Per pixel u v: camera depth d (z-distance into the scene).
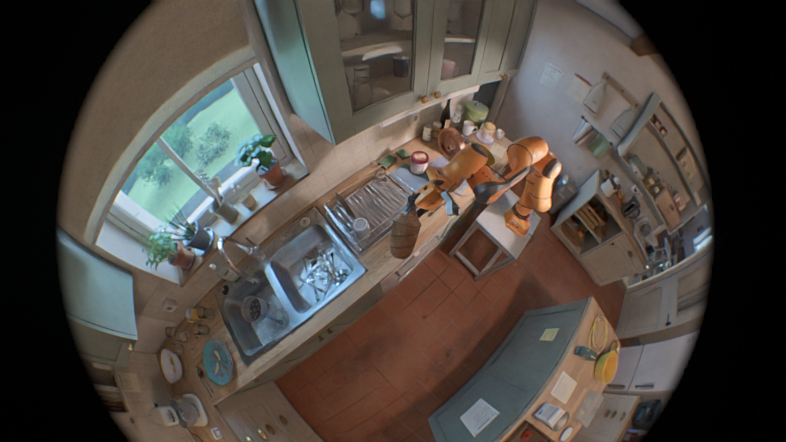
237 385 0.630
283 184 0.851
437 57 0.450
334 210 0.988
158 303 0.547
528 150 0.538
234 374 0.657
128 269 0.328
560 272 1.672
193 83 0.259
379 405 1.275
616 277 1.140
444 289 1.713
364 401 1.294
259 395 0.982
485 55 0.550
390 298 1.703
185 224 0.558
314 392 1.324
